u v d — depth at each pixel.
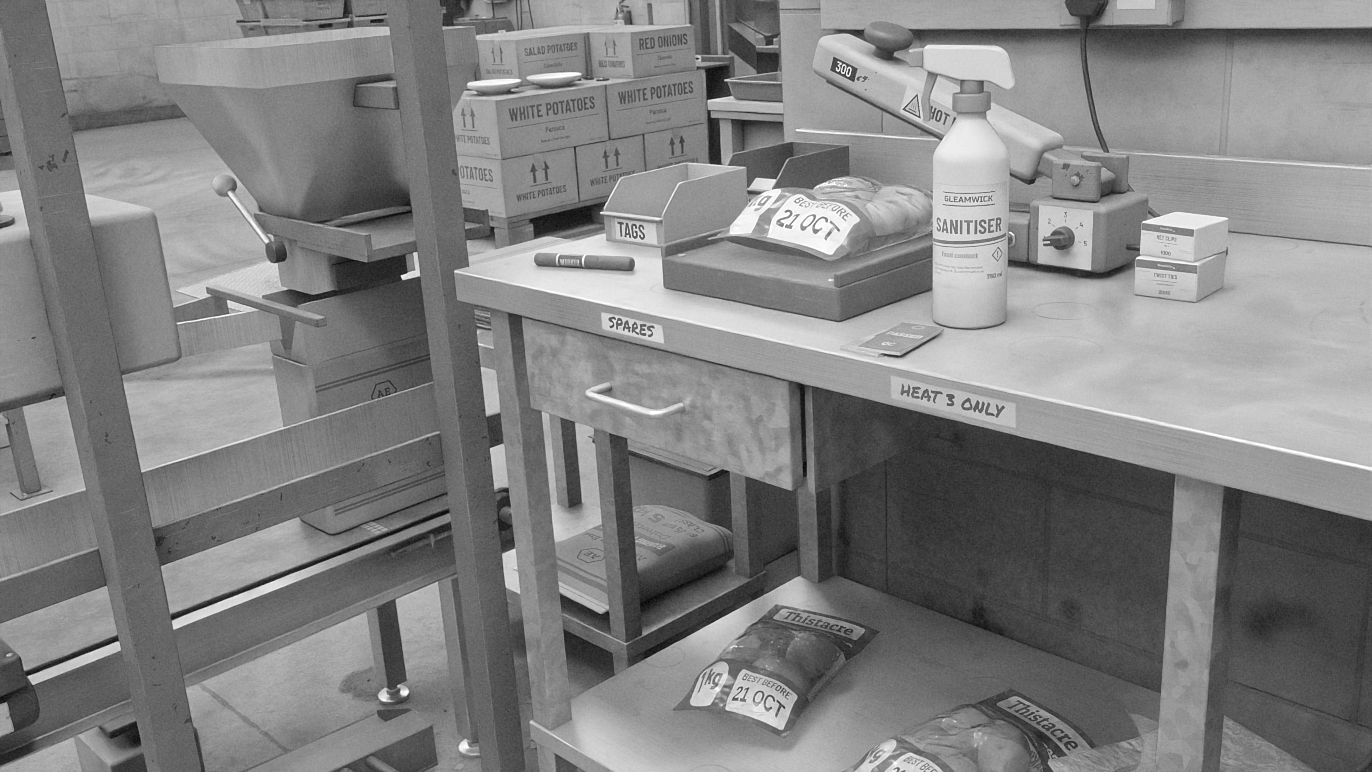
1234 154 1.616
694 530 2.376
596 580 2.237
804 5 2.030
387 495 2.028
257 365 4.376
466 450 1.831
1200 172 1.611
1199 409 1.030
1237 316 1.264
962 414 1.140
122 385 1.475
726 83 6.598
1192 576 1.056
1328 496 0.929
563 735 1.827
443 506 2.062
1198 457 0.993
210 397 4.070
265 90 1.670
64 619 1.768
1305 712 1.742
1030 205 1.453
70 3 11.778
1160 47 1.647
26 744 1.651
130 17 12.164
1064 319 1.289
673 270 1.479
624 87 5.741
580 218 6.093
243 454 1.814
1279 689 1.761
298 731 2.243
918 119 1.550
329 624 1.909
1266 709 1.782
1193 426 0.996
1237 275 1.409
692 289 1.465
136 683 1.572
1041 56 1.767
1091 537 1.910
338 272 1.880
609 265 1.598
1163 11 1.555
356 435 1.935
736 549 2.363
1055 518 1.947
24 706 1.553
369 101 1.747
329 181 1.835
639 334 1.425
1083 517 1.911
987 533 2.045
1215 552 1.037
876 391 1.205
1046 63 1.764
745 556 2.351
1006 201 1.247
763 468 1.356
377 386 1.978
